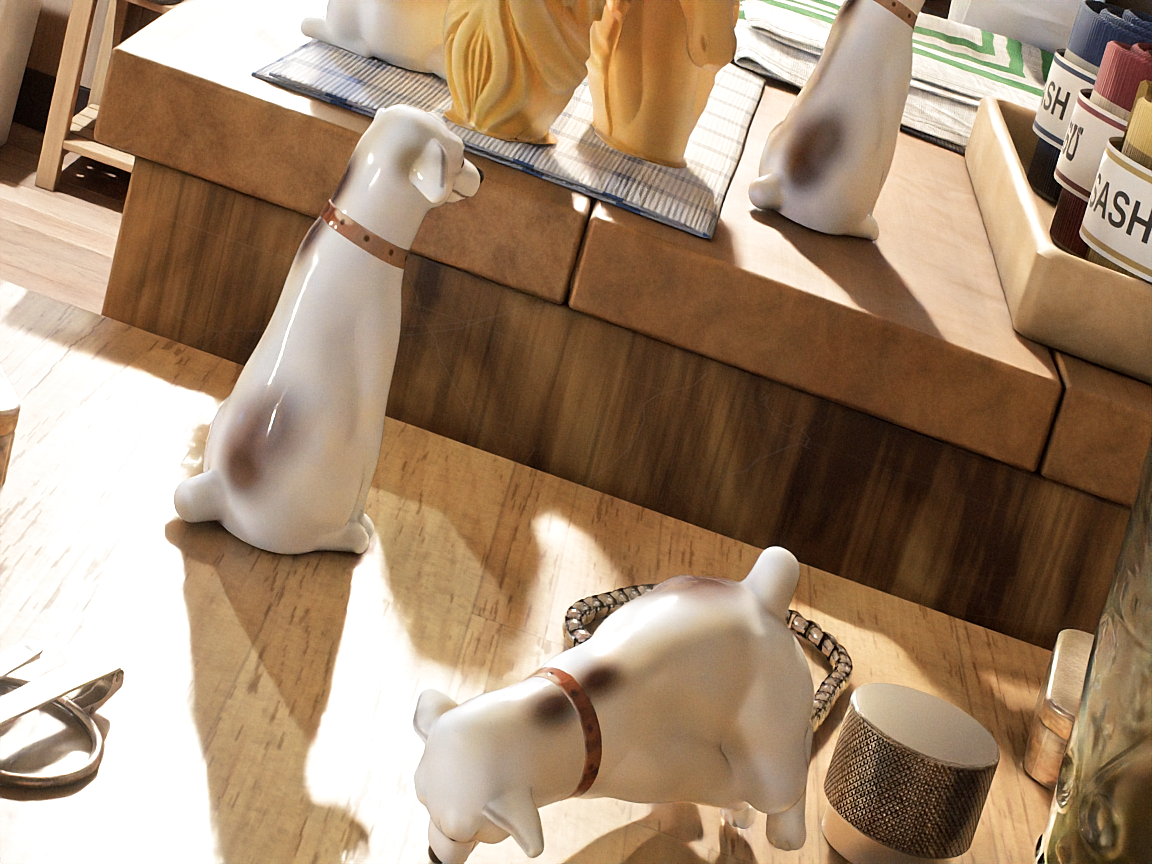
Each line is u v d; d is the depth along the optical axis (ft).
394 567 1.818
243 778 1.462
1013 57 3.444
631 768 1.457
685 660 1.503
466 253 2.220
